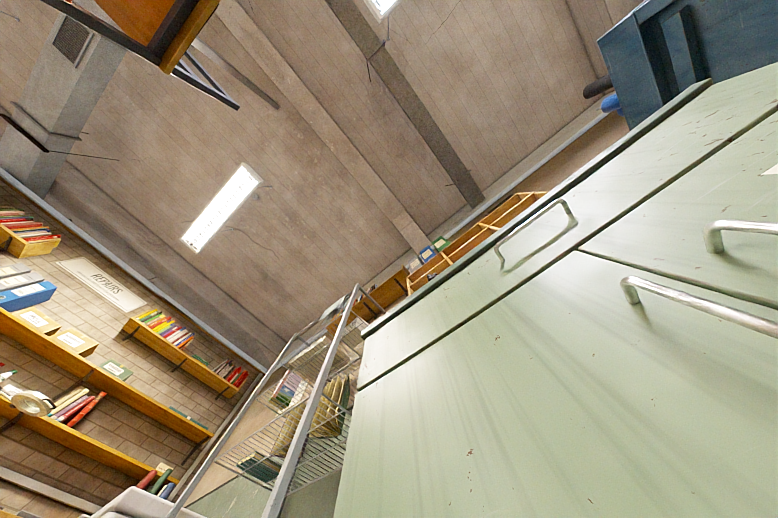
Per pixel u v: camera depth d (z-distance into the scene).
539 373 0.209
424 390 0.292
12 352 1.408
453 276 0.492
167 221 2.747
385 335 0.494
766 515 0.091
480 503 0.163
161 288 3.093
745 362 0.127
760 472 0.099
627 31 0.890
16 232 1.661
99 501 1.328
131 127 2.356
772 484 0.095
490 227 1.047
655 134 0.373
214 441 1.981
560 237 0.341
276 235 2.846
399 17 2.074
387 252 2.960
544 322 0.248
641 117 1.059
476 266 0.455
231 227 2.795
